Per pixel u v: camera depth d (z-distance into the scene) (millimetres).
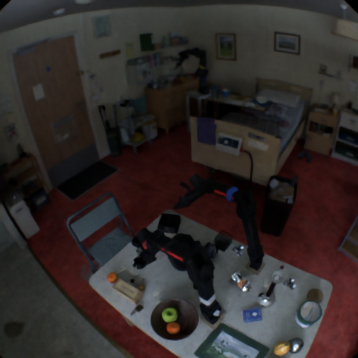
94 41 2898
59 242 2402
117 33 3136
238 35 3645
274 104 3314
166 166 3474
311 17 2643
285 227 2365
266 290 1091
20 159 2490
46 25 2209
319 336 1363
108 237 1836
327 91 3205
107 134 3584
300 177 3040
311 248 2096
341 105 3156
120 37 3213
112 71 3375
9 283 1916
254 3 2874
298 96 3381
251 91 4137
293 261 2012
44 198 2888
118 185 3184
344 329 1333
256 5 3089
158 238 938
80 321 1667
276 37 3245
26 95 2435
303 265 1956
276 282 902
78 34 2633
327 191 2754
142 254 1058
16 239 2214
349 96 2975
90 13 2617
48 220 2695
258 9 3117
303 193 2771
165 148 3917
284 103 3326
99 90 3314
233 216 2573
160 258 1332
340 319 1424
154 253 1027
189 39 4278
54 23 2284
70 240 2424
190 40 4279
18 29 1925
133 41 3438
